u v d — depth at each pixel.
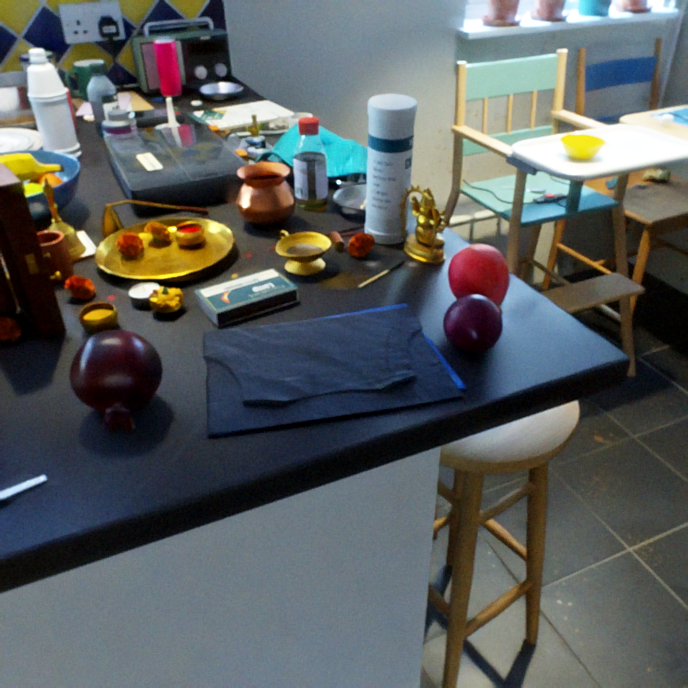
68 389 0.683
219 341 0.736
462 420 0.647
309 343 0.728
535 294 0.827
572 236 2.653
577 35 2.312
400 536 0.746
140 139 1.214
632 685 1.327
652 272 2.742
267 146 1.335
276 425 0.624
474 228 2.425
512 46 2.230
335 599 0.757
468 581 1.111
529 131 2.089
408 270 0.887
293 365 0.696
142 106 1.619
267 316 0.795
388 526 0.727
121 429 0.629
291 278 0.874
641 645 1.398
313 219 1.034
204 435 0.620
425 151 2.301
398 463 0.678
